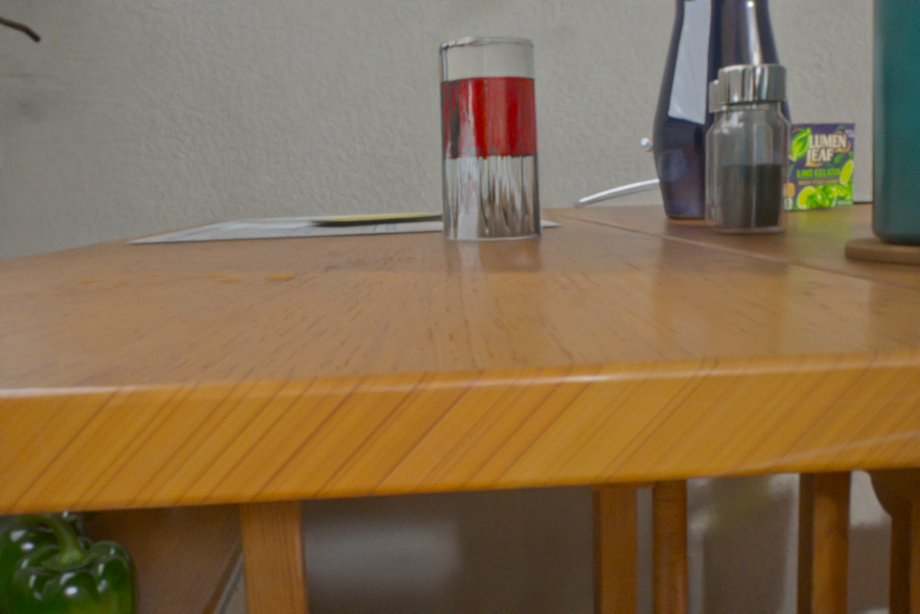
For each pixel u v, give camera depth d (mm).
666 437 156
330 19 1258
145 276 359
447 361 163
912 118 299
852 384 157
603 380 155
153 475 153
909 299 218
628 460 157
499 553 1373
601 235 510
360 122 1279
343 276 328
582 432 155
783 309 210
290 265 385
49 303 278
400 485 155
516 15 1270
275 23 1256
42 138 1261
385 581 1370
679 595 660
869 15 1294
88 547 616
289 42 1260
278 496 155
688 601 1398
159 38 1251
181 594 726
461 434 154
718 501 1379
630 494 1025
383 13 1261
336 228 698
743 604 1403
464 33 1270
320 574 1364
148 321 229
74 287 325
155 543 834
